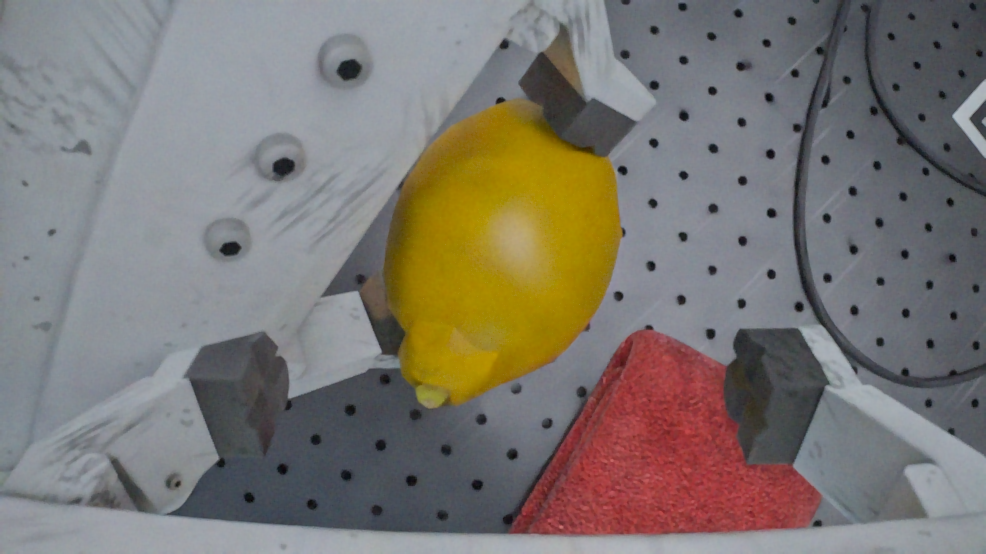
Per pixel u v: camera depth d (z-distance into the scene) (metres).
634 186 0.350
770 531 0.060
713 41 0.361
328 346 0.139
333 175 0.083
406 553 0.058
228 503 0.326
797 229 0.345
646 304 0.342
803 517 0.309
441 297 0.111
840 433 0.088
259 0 0.061
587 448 0.314
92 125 0.065
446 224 0.111
